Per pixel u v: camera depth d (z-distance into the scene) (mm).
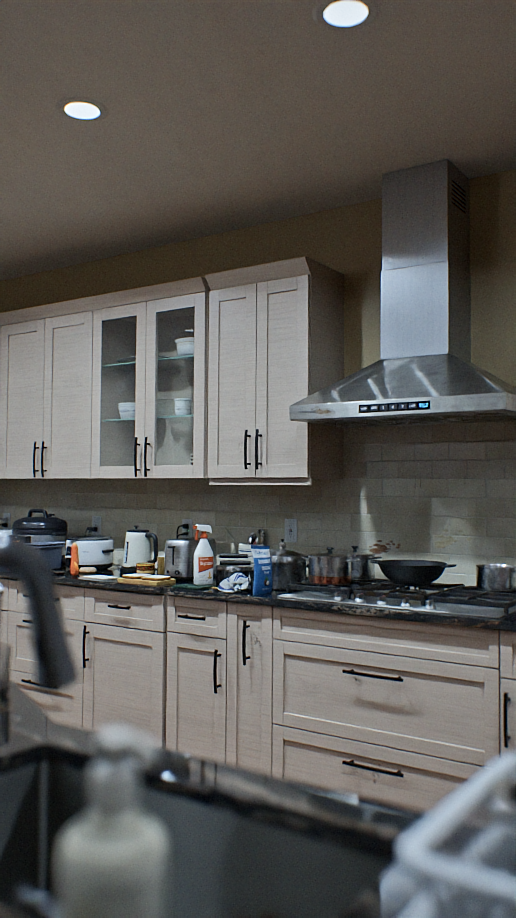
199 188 3626
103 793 632
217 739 3393
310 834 1086
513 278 3367
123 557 4184
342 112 2885
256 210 3908
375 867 1033
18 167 3402
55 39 2427
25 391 4603
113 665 3757
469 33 2380
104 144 3168
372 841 1034
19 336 4650
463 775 2792
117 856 610
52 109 2877
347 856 1056
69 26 2358
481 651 2781
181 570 3833
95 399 4271
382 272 3421
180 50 2484
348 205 3824
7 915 827
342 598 3144
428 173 3323
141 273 4564
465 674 2801
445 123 2966
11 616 4165
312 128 3015
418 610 2925
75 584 3872
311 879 1084
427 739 2880
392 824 1059
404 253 3371
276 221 4054
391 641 2972
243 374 3741
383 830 1040
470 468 3437
